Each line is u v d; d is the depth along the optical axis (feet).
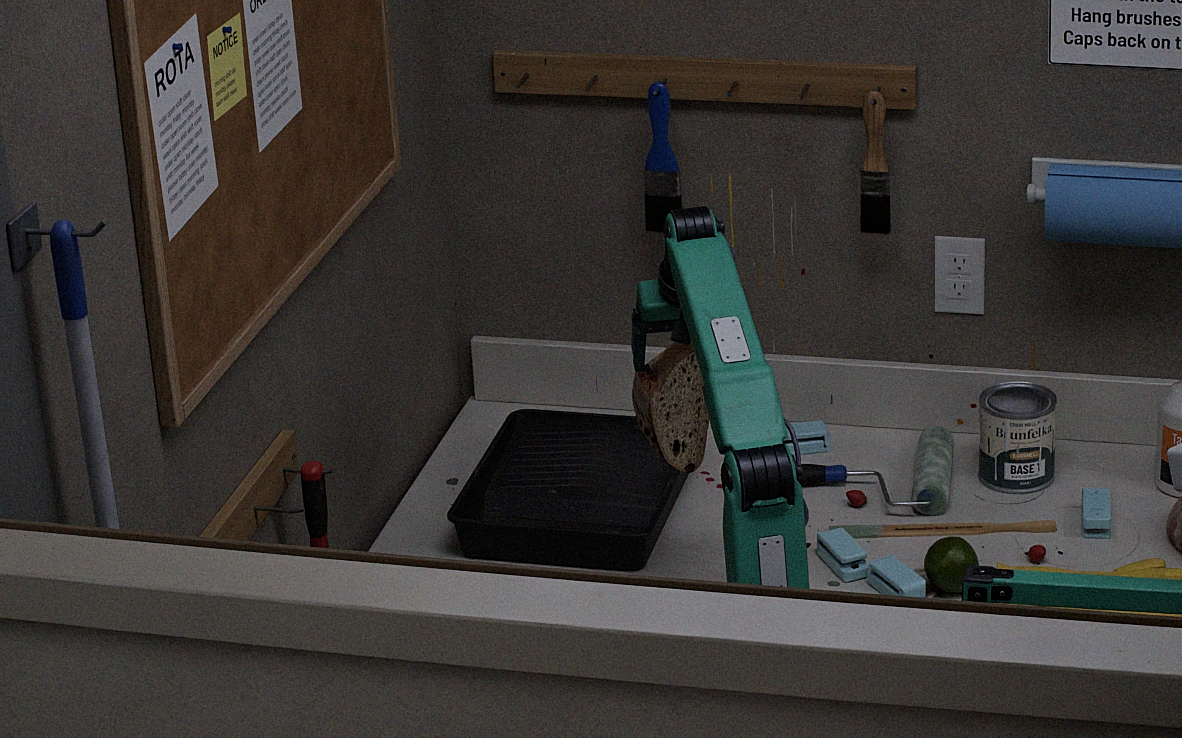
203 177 9.765
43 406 8.689
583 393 13.002
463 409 13.089
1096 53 11.686
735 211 12.462
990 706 4.155
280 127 10.485
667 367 10.770
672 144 12.397
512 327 13.021
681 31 12.147
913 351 12.537
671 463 10.882
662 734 4.380
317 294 11.164
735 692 4.309
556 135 12.526
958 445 12.474
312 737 4.567
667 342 12.843
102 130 8.998
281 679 4.530
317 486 10.672
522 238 12.801
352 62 11.260
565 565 11.624
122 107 9.111
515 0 12.286
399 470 12.371
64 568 4.539
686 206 12.514
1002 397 12.172
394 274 12.127
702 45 12.150
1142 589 9.165
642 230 12.624
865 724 4.274
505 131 12.583
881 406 12.628
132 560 4.554
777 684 4.236
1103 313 12.211
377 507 12.094
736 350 9.850
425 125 12.426
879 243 12.347
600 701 4.383
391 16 11.851
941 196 12.170
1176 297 12.085
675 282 10.185
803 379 12.671
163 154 9.395
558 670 4.329
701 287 10.036
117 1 8.942
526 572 4.482
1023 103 11.879
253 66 10.163
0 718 4.733
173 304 9.577
